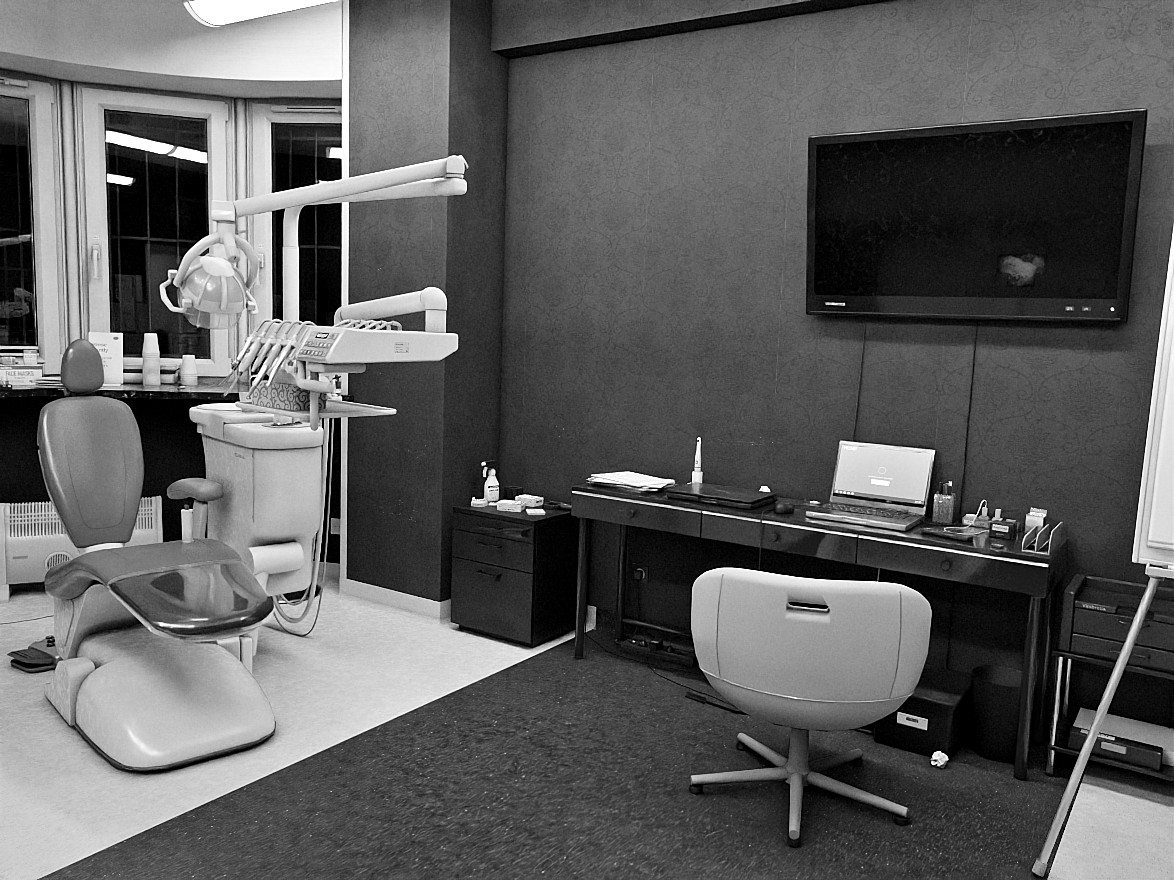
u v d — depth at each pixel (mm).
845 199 3574
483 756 3156
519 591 4167
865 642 2591
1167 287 2583
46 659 3763
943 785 3079
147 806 2778
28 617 4388
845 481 3706
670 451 4212
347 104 4554
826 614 2586
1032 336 3379
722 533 3627
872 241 3553
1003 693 3224
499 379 4691
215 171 5049
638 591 4337
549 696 3673
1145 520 2539
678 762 3164
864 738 3405
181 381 4946
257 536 3706
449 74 4204
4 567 4612
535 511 4252
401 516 4577
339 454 5038
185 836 2628
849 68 3655
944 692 3317
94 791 2855
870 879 2539
